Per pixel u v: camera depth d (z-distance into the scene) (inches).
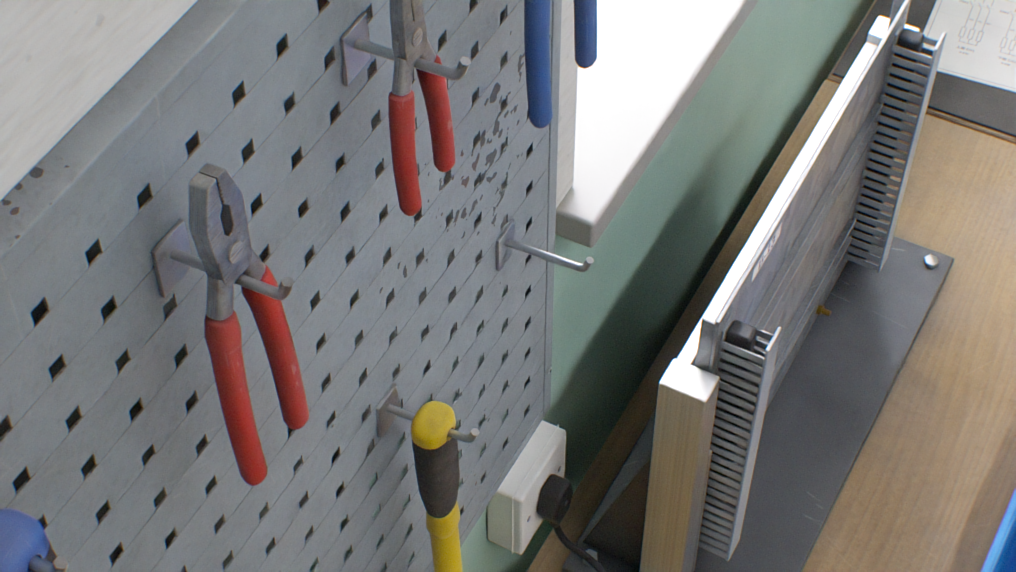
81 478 32.71
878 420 69.58
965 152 79.18
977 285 74.10
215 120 32.37
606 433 72.53
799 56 79.66
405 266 43.48
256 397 38.37
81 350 31.03
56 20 28.19
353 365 42.76
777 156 83.36
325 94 36.04
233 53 32.06
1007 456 68.46
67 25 28.50
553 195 51.95
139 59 30.78
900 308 72.79
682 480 58.51
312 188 37.10
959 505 67.00
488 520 60.95
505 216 48.88
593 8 43.19
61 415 31.22
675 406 55.83
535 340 55.84
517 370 55.26
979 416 69.70
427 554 53.72
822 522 66.06
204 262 31.26
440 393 49.36
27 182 28.80
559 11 46.69
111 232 30.52
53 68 28.59
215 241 30.71
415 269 44.18
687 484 58.52
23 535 27.97
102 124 29.67
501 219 48.67
